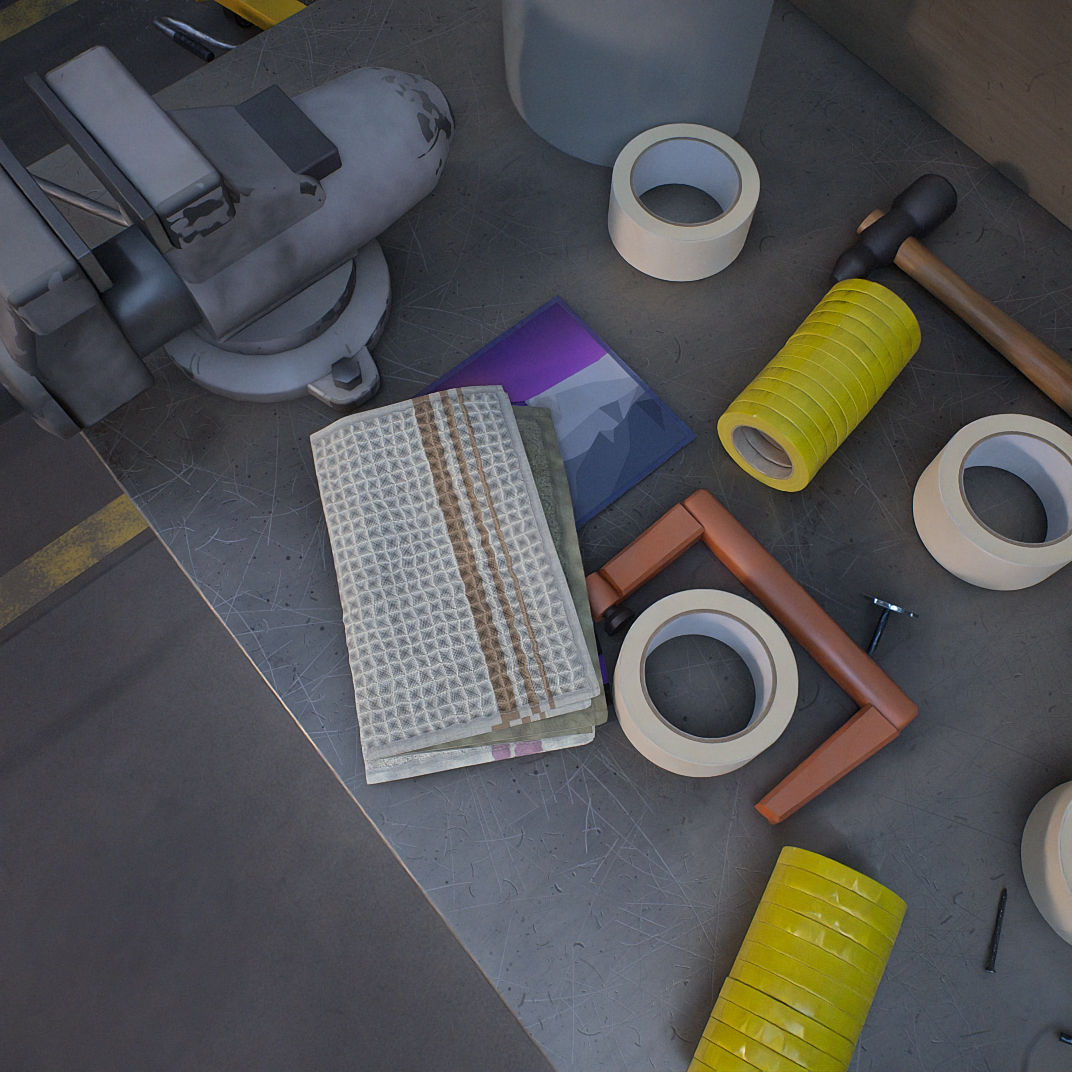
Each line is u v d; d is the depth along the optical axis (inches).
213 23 79.95
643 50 33.40
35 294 20.51
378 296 29.04
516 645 25.00
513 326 29.33
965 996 23.11
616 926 23.62
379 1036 53.90
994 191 31.38
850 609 26.45
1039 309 29.82
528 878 23.99
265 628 26.19
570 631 25.08
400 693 24.56
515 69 33.08
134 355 25.25
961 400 28.71
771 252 30.51
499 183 31.40
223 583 26.63
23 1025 54.01
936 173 31.62
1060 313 29.78
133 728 59.78
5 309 22.10
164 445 28.08
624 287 30.03
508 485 25.88
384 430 26.61
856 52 33.19
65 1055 53.50
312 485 27.66
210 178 21.44
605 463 27.76
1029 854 23.77
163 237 21.66
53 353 23.24
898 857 24.20
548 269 30.25
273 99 25.38
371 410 26.86
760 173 31.59
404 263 30.31
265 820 57.91
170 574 63.27
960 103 31.18
